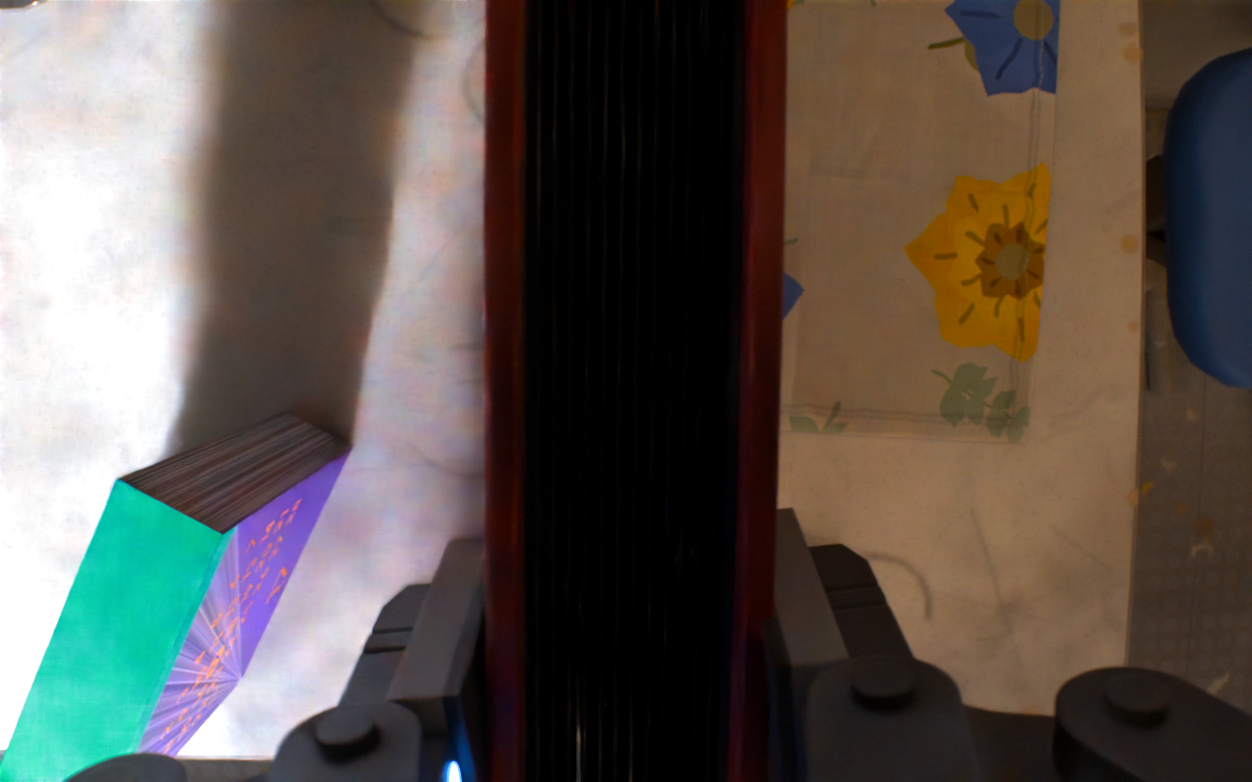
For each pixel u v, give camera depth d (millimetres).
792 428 429
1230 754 66
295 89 408
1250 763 65
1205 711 71
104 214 411
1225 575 1493
